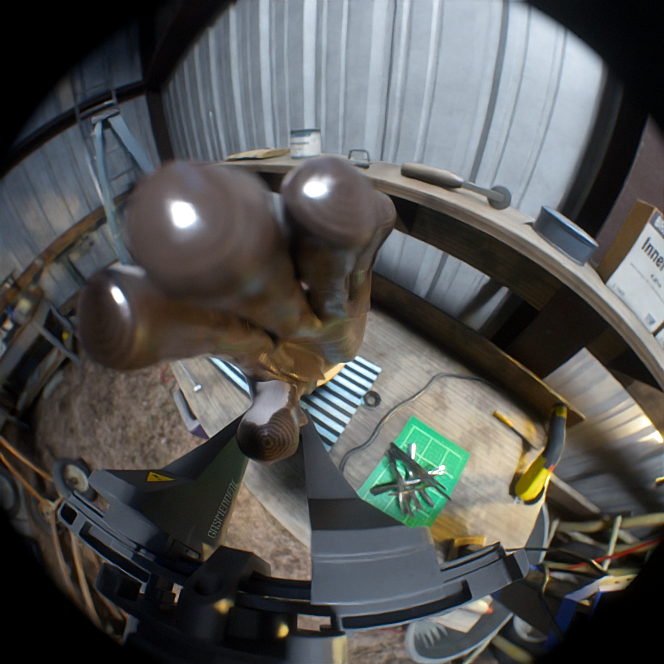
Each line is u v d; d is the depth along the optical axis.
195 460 0.059
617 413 0.326
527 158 0.270
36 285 0.779
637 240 0.076
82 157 0.631
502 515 0.283
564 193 0.256
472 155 0.379
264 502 0.324
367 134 0.499
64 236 0.870
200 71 0.506
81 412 0.971
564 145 0.179
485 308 0.625
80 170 0.703
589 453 0.482
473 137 0.340
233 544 0.722
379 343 0.568
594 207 0.206
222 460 0.067
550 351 0.355
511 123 0.236
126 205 1.454
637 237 0.075
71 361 1.255
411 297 0.554
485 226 0.193
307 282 0.054
